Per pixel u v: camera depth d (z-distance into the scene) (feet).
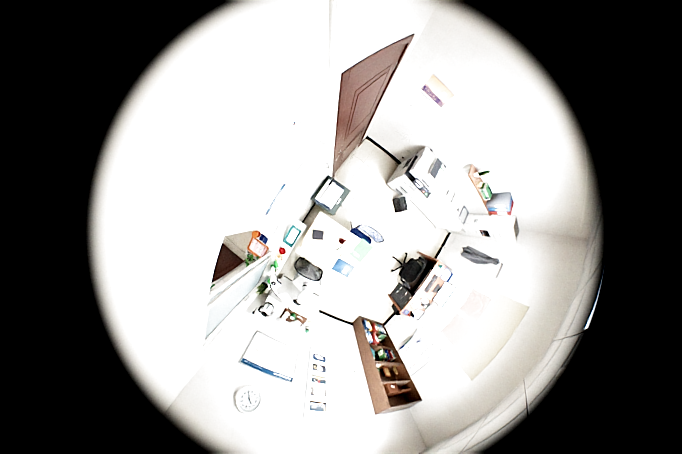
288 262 8.195
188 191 0.632
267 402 1.930
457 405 2.002
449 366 3.667
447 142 4.120
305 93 1.065
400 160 7.765
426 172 5.085
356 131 4.501
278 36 0.325
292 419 1.756
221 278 4.452
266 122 0.980
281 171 2.040
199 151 0.552
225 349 2.662
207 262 1.263
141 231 0.330
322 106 1.558
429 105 3.155
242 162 1.080
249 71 0.428
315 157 2.555
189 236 0.822
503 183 3.299
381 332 8.738
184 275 0.874
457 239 8.365
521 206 3.110
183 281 0.873
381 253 8.964
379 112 4.971
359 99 2.303
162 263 0.558
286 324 5.884
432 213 7.802
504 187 3.376
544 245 2.431
